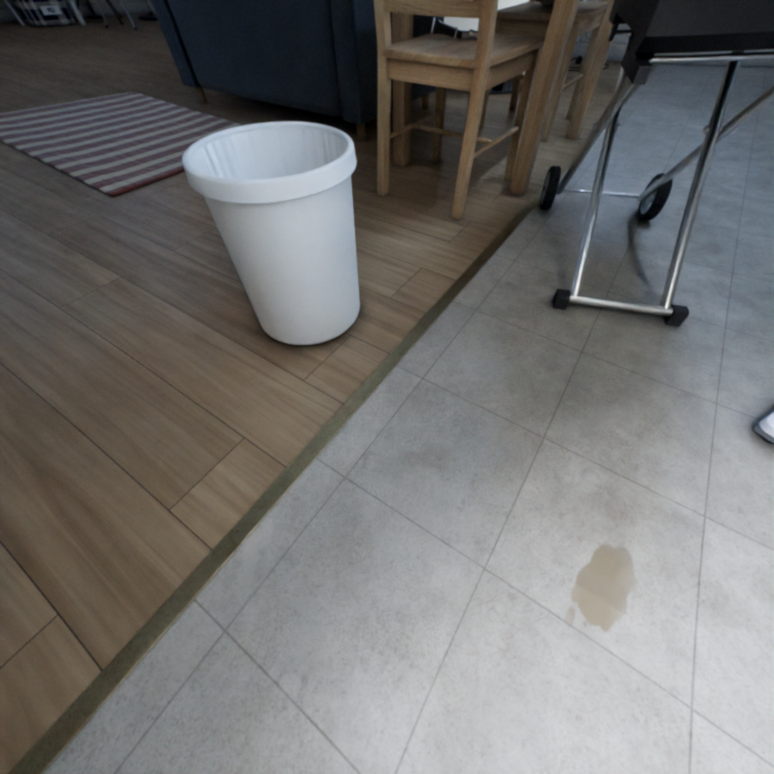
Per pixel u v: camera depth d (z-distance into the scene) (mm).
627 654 532
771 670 526
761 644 543
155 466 728
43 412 816
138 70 2982
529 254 1213
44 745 482
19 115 2145
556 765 464
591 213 980
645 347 931
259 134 797
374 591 584
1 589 596
